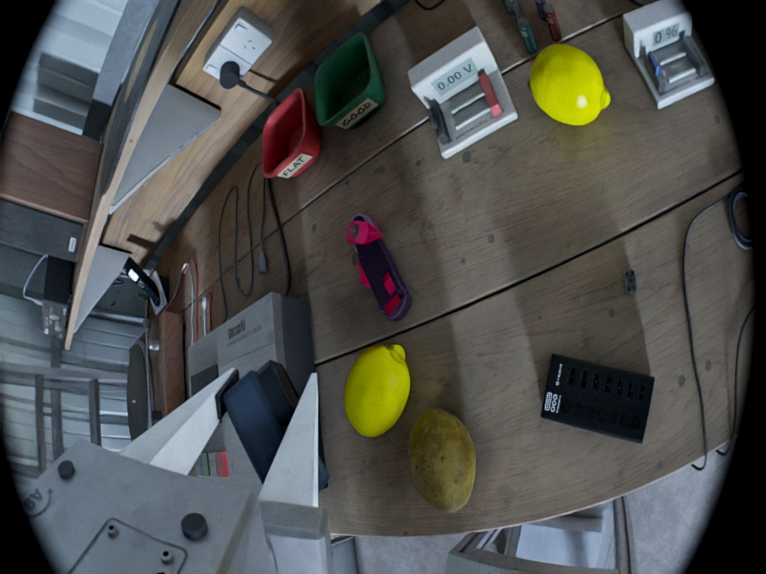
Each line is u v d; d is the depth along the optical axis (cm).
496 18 41.8
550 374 31.5
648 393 24.6
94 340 119.9
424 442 34.6
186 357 84.5
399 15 53.3
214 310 76.7
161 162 51.5
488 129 40.3
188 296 87.3
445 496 32.2
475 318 39.8
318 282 56.2
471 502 36.7
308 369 51.6
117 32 41.3
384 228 49.6
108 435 114.7
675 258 25.6
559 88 29.8
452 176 43.9
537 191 36.8
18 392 80.5
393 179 49.7
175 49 24.1
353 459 47.7
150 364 84.2
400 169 49.2
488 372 38.0
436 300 43.3
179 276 93.4
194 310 83.9
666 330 25.7
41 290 91.9
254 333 51.0
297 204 62.1
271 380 17.5
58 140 41.4
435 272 43.9
